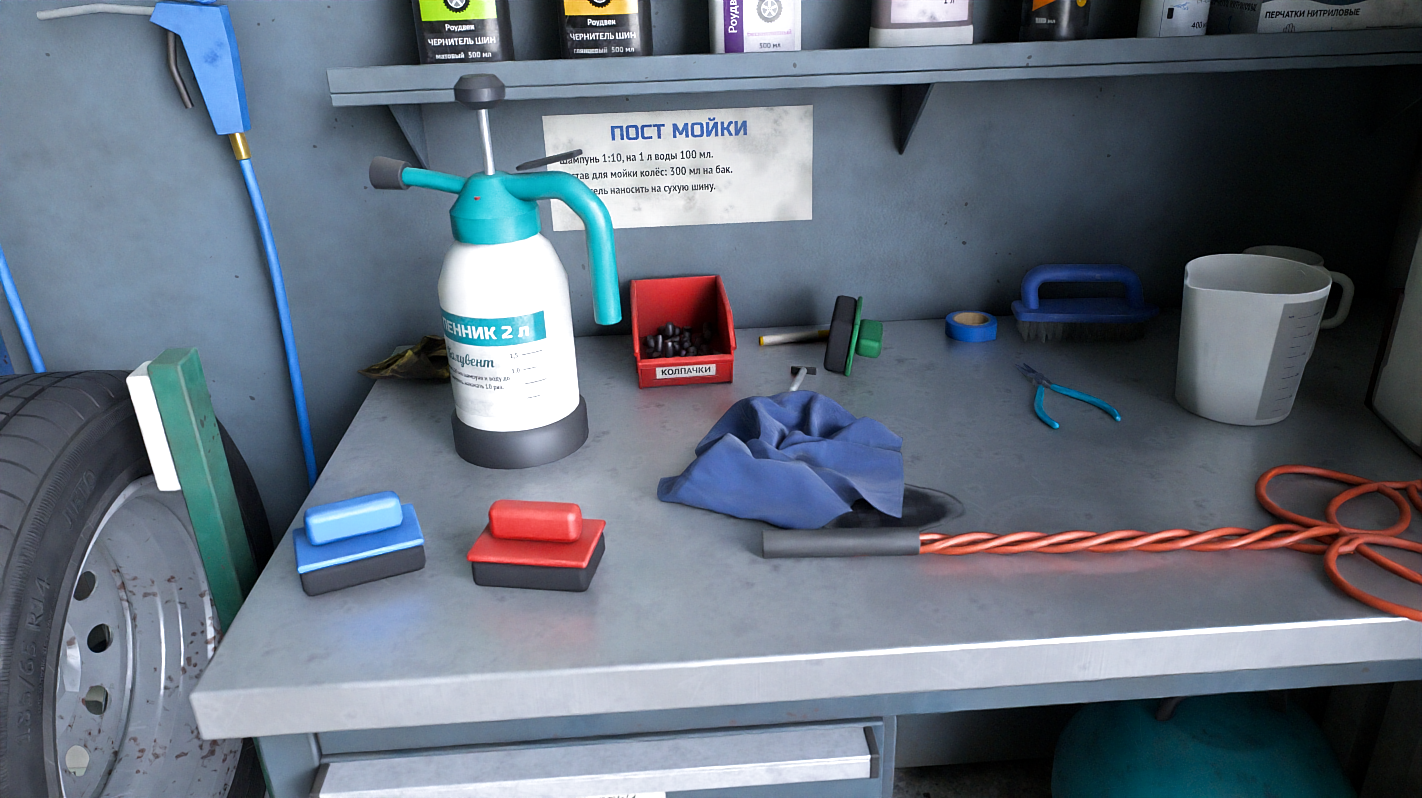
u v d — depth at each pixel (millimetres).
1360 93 1189
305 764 746
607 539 834
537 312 903
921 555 801
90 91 1101
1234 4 1065
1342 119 1200
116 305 1199
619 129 1152
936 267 1244
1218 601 737
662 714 753
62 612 821
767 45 1028
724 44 1025
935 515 852
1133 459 930
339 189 1160
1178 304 1285
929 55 995
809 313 1258
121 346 1220
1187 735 1163
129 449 934
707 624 730
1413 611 701
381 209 1173
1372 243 1267
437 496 906
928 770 1732
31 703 776
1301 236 1258
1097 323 1198
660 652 704
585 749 754
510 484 921
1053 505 862
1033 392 1065
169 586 1160
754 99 1148
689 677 698
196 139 1128
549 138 1151
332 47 1098
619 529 848
